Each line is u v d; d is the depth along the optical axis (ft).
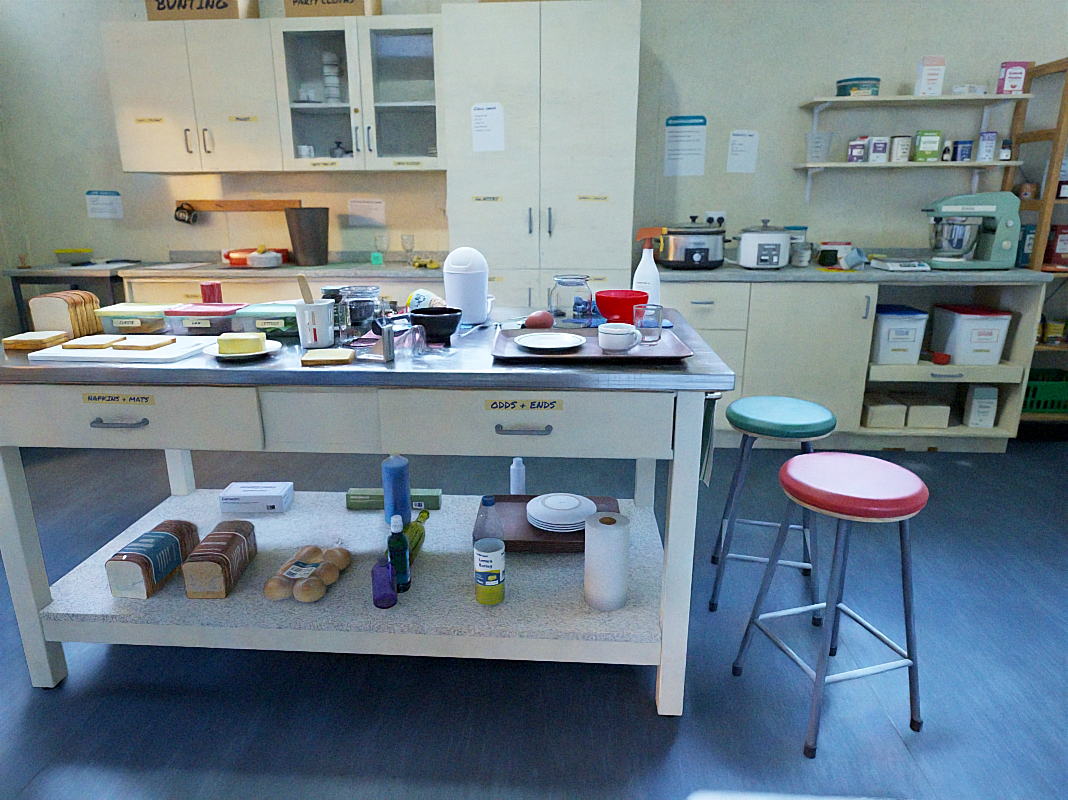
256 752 5.455
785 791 5.070
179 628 5.887
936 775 5.201
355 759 5.382
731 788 5.098
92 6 12.255
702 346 5.632
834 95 11.829
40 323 6.035
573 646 5.668
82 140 12.912
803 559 7.886
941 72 11.059
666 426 5.008
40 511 9.676
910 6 11.383
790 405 7.082
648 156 12.304
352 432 5.259
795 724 5.709
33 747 5.518
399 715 5.835
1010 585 7.710
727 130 12.098
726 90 11.924
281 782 5.174
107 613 5.897
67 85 12.658
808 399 11.373
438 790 5.096
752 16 11.585
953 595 7.525
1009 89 11.060
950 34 11.458
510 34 10.372
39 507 9.801
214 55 11.297
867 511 4.943
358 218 12.944
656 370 4.872
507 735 5.612
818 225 12.428
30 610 5.910
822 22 11.539
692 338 5.947
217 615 5.860
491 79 10.563
